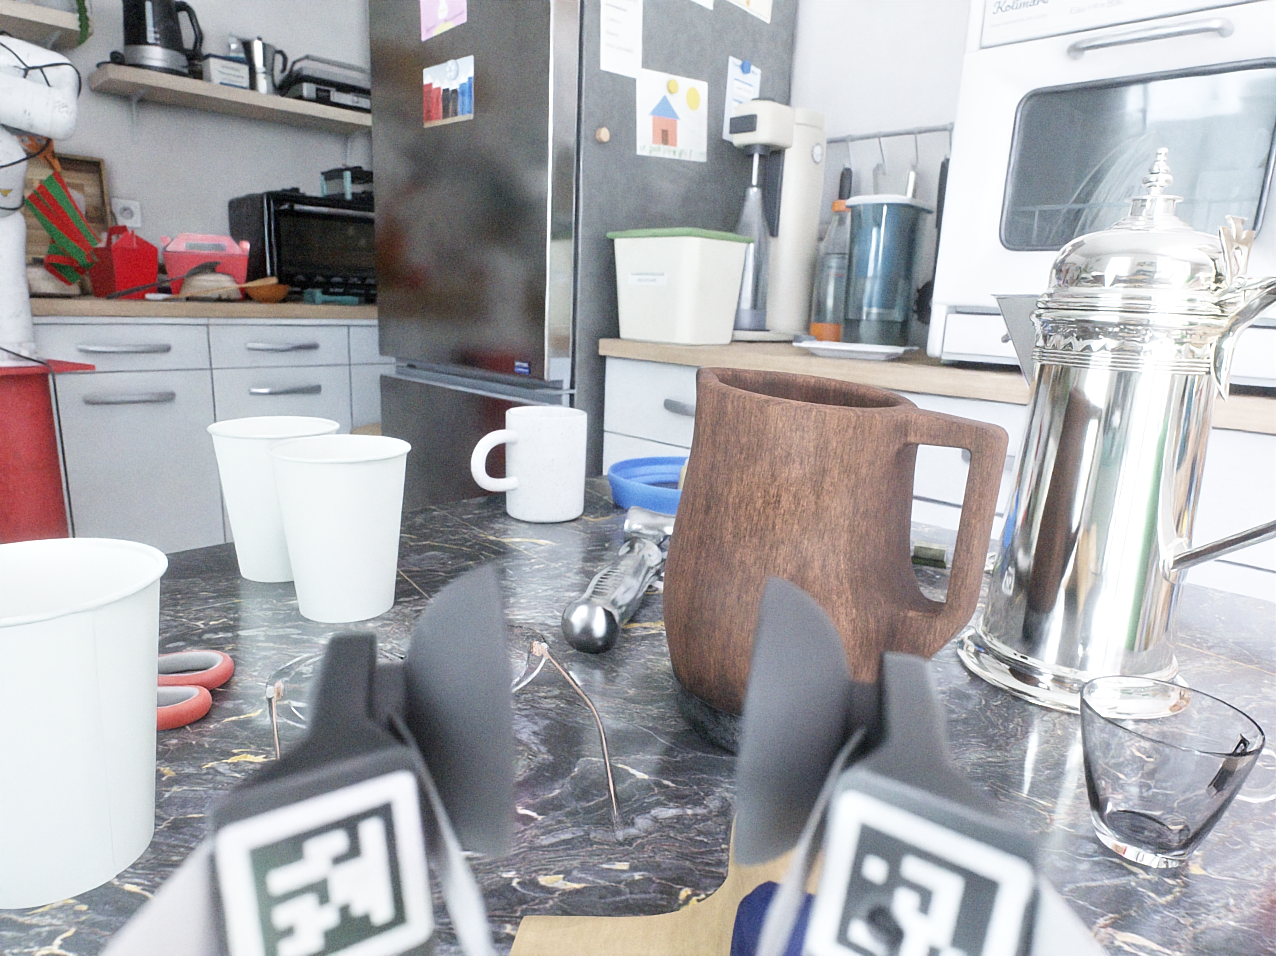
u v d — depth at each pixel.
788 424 0.347
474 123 1.426
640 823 0.336
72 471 1.987
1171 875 0.317
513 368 1.445
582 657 0.489
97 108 2.372
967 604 0.350
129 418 2.053
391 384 1.765
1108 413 0.423
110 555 0.319
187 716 0.391
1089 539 0.436
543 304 1.361
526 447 0.752
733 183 1.628
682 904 0.292
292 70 2.587
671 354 1.303
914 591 0.377
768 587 0.109
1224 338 0.404
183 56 2.359
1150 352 0.409
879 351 1.124
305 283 2.533
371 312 2.444
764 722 0.096
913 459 0.373
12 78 1.357
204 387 2.165
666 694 0.448
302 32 2.731
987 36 0.964
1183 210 1.181
